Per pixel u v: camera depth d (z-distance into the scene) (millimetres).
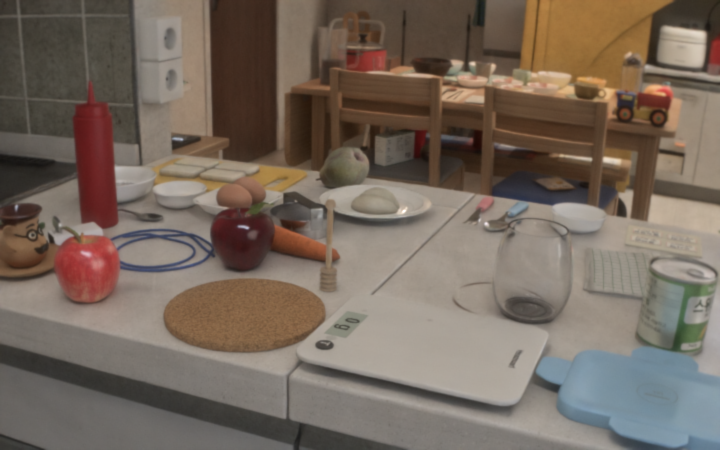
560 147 2591
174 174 1387
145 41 1392
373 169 3084
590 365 787
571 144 2571
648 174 2696
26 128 1568
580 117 2511
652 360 796
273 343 829
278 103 5090
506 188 2885
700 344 838
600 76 3594
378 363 771
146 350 848
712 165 4325
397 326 844
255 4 4581
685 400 728
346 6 5396
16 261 994
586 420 711
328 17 5481
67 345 895
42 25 1452
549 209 1287
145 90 1434
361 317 861
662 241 1158
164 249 1089
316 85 3076
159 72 1408
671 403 723
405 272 1027
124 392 924
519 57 4542
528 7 3521
